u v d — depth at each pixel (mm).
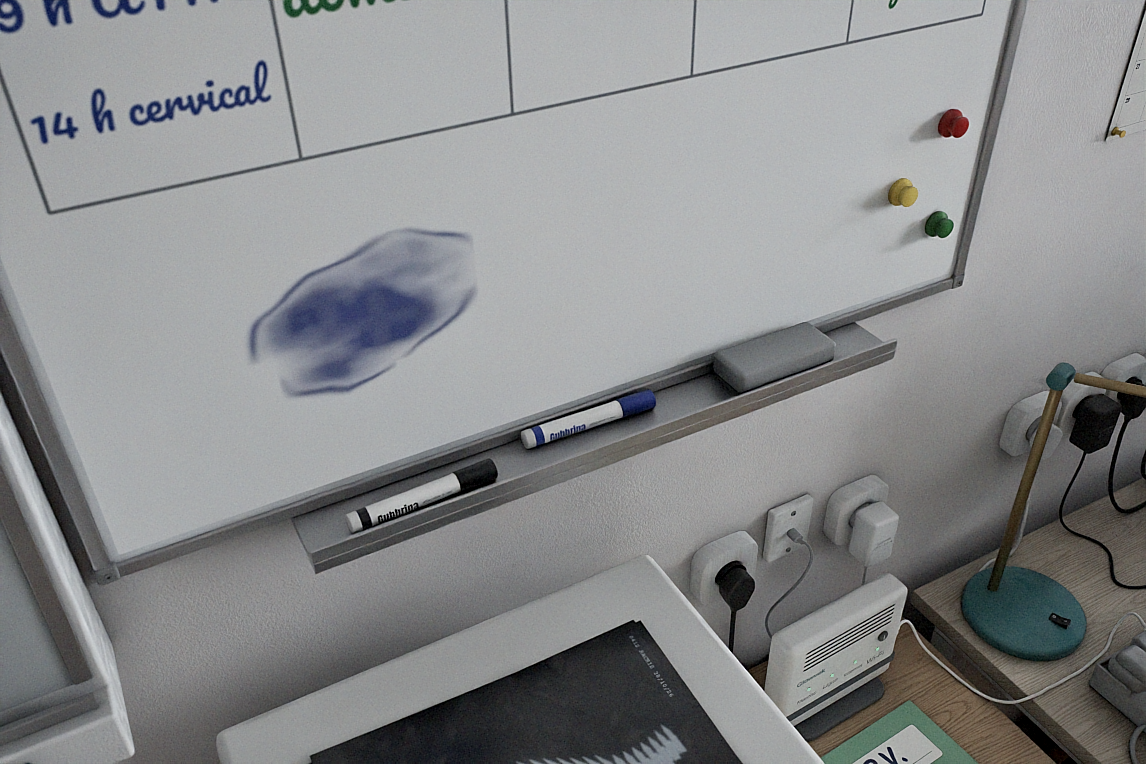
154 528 777
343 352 776
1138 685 1208
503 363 860
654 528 1099
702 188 867
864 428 1195
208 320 711
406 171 725
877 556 1239
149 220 655
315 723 827
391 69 681
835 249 989
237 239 690
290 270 721
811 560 1185
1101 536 1479
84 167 620
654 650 877
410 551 939
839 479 1225
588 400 933
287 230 704
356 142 696
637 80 779
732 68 817
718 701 837
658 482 1062
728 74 818
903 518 1348
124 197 640
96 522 751
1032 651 1294
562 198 802
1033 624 1320
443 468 881
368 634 969
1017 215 1124
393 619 975
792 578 1291
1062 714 1235
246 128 655
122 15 587
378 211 731
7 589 670
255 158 668
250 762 799
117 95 608
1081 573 1421
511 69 724
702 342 966
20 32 567
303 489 827
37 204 618
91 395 697
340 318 760
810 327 997
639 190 835
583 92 762
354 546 801
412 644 1007
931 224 1030
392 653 999
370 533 802
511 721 822
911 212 1016
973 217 1062
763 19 807
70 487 721
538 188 787
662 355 949
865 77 892
